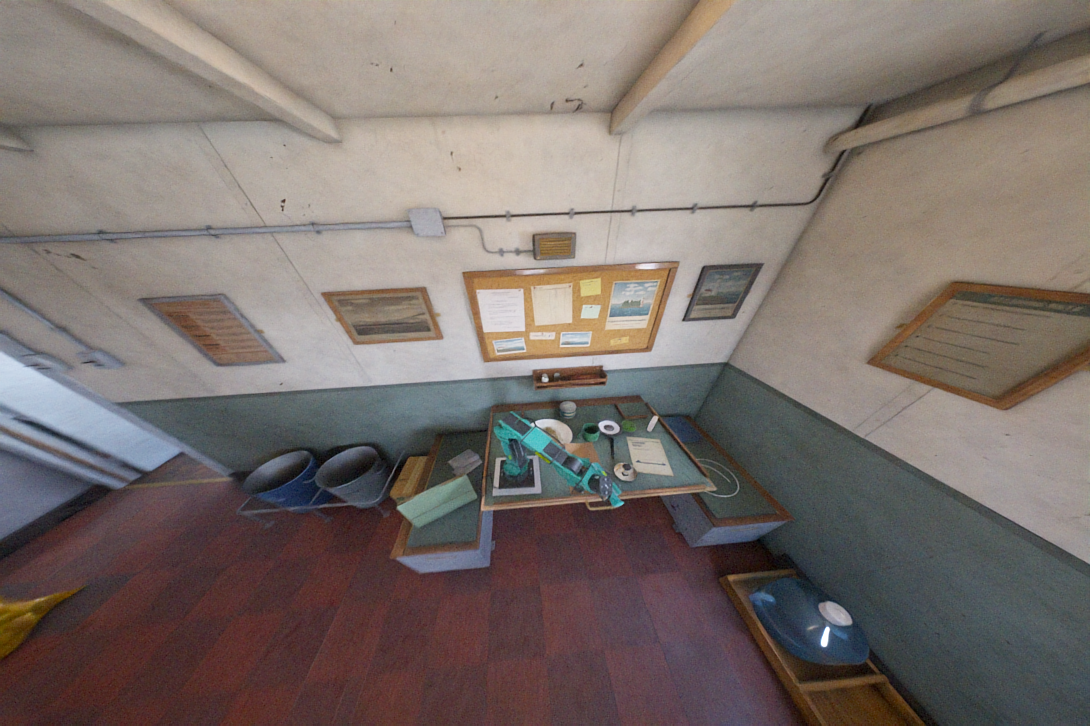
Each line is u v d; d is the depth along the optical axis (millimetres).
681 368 1369
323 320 1036
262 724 840
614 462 1053
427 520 1050
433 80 529
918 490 731
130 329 1001
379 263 911
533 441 726
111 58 433
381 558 1274
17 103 544
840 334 869
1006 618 612
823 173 830
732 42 459
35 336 994
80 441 1583
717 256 985
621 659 938
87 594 1186
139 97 542
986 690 652
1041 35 471
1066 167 493
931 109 584
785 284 1028
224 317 991
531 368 1295
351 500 1421
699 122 726
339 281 942
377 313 1027
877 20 424
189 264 868
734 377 1329
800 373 1009
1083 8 419
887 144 717
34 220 760
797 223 927
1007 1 399
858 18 419
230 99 563
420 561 1069
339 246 866
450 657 960
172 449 1966
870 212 765
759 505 1075
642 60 496
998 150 558
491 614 1066
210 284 916
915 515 742
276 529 1428
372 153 718
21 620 1049
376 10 367
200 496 1643
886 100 700
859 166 778
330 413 1403
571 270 960
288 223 812
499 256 926
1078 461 511
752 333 1198
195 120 644
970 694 678
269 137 682
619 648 963
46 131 646
